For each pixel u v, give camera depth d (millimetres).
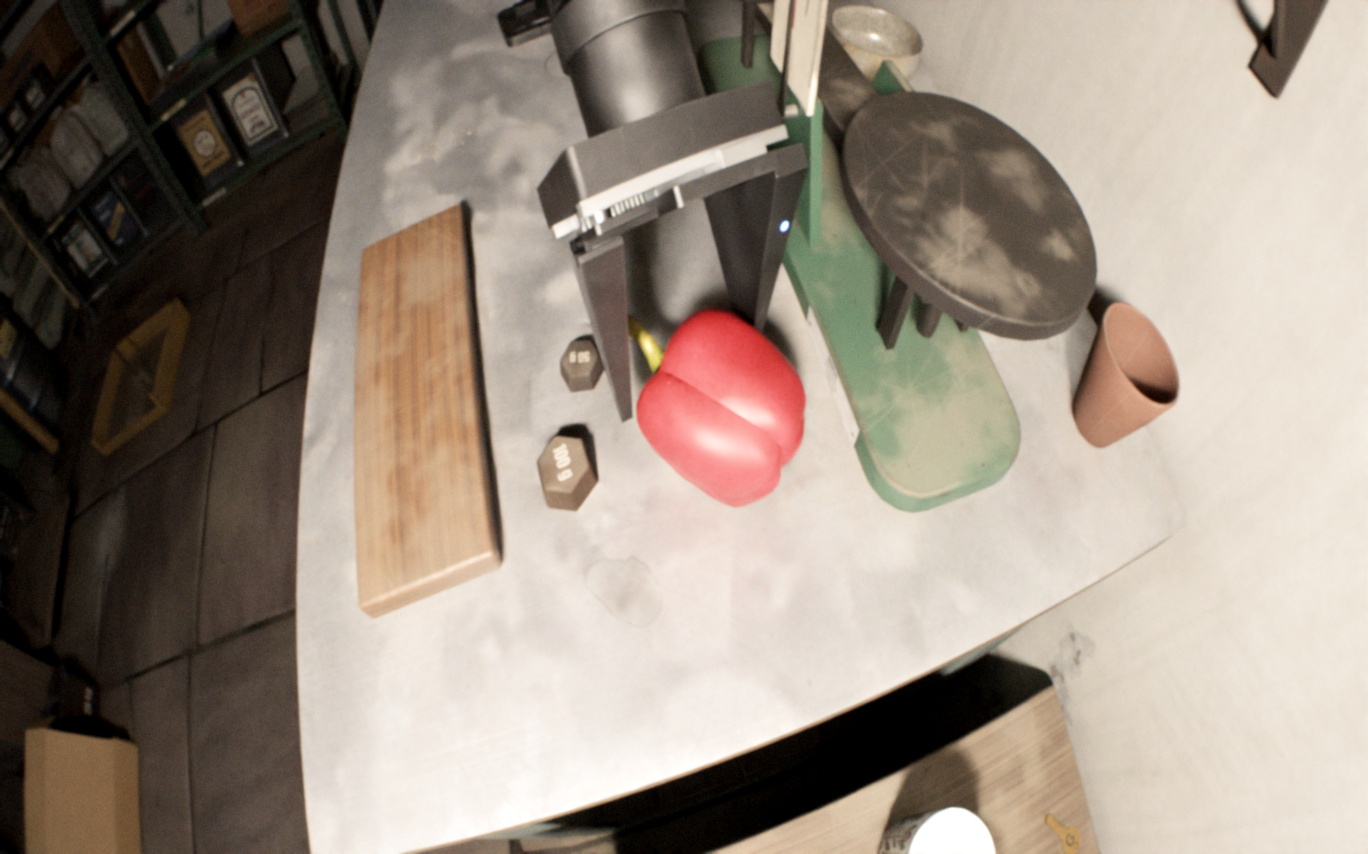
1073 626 492
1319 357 188
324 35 1704
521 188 413
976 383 315
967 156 233
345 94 1746
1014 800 477
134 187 1388
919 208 218
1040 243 215
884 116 240
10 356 1082
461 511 301
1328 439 192
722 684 290
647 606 303
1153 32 238
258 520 1260
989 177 229
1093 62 301
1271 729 256
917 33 427
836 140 306
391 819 263
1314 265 177
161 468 1323
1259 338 233
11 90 729
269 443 1338
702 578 308
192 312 1547
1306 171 163
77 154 1093
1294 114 158
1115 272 351
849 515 320
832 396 331
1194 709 337
